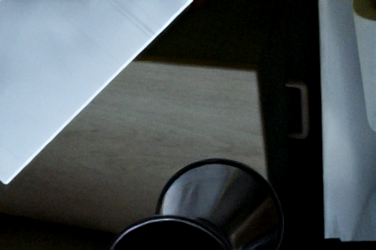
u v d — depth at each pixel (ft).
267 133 3.540
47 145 3.904
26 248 4.409
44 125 1.922
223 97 3.274
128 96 3.464
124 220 4.116
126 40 1.637
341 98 1.904
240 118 3.323
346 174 2.073
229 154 3.498
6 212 4.463
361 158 2.016
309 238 4.178
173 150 3.607
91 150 3.811
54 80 1.798
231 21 3.546
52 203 4.238
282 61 3.677
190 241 0.751
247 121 3.321
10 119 1.952
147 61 3.288
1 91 1.890
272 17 3.526
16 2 1.670
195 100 3.341
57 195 4.170
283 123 3.860
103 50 1.680
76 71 1.753
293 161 4.234
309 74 4.409
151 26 1.588
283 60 3.696
